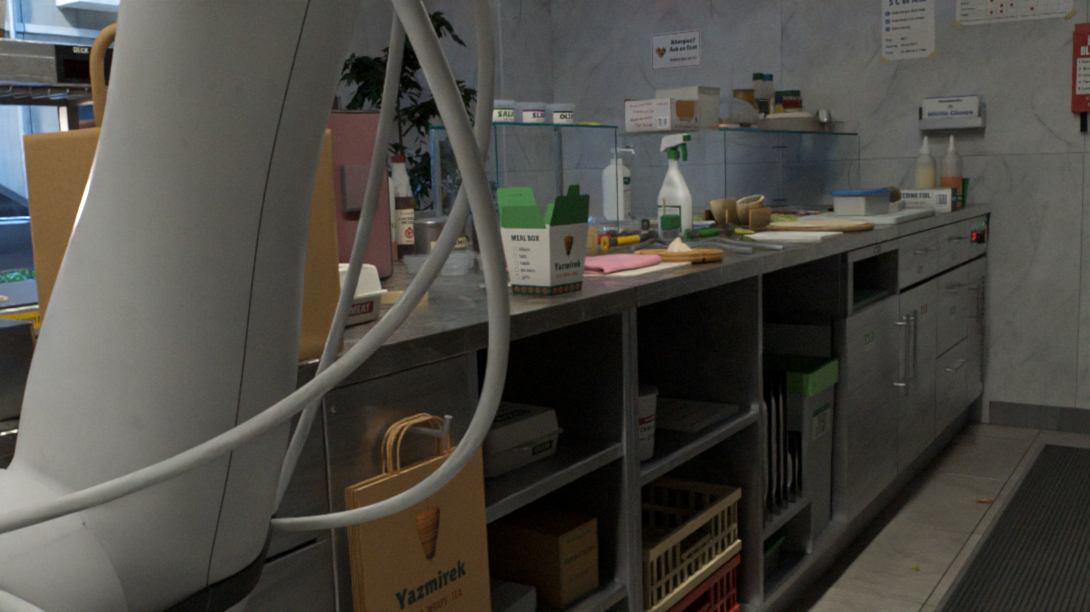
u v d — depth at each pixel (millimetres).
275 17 404
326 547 1103
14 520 355
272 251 444
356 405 1132
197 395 435
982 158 4010
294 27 410
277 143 427
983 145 4002
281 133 427
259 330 448
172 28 400
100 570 417
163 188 416
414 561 1180
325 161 1077
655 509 2204
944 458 3677
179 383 431
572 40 4996
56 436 437
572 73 5021
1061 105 3826
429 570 1203
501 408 1601
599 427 1676
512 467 1512
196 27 398
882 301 2835
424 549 1194
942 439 3781
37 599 388
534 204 1634
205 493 451
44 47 1276
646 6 4748
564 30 5015
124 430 430
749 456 2140
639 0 4764
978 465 3577
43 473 443
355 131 1775
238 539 478
